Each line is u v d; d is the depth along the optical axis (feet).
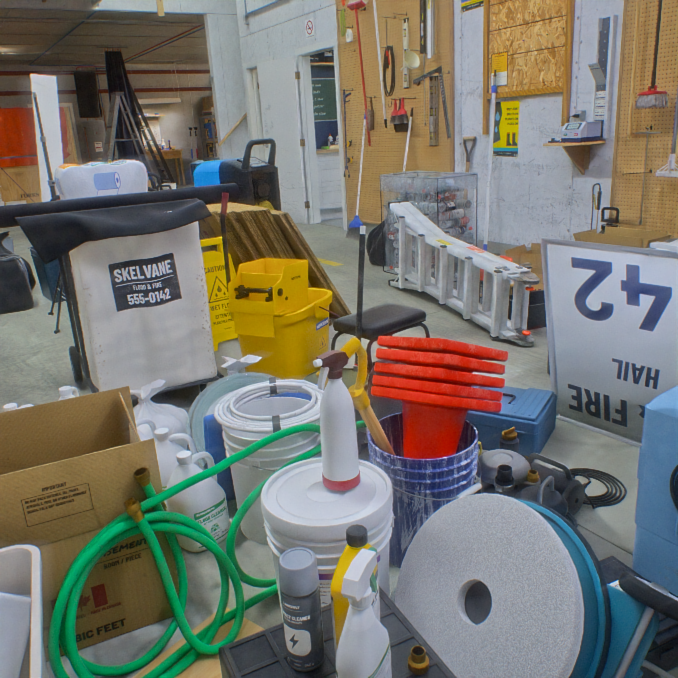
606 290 7.143
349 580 2.922
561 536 4.247
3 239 17.467
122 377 8.916
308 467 5.283
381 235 18.120
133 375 8.984
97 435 5.995
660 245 11.286
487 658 3.953
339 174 28.168
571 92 15.501
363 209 23.872
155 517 4.918
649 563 5.064
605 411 7.831
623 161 14.643
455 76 18.622
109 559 5.018
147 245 8.521
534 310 11.998
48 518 4.726
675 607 3.490
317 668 3.573
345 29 22.323
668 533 4.861
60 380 11.011
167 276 8.803
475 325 12.590
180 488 5.023
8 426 5.642
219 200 9.128
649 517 4.973
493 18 16.951
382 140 22.020
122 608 5.173
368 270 17.981
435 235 13.900
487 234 18.148
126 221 8.269
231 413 6.280
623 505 6.556
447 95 18.936
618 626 3.798
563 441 7.913
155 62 51.592
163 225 8.327
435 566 4.490
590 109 15.169
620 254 6.835
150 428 7.761
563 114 15.663
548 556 3.913
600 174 15.309
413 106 20.306
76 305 9.346
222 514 6.281
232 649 3.741
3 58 43.986
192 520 5.132
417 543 4.681
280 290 8.658
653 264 6.591
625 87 14.228
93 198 8.346
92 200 8.319
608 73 14.424
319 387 4.645
